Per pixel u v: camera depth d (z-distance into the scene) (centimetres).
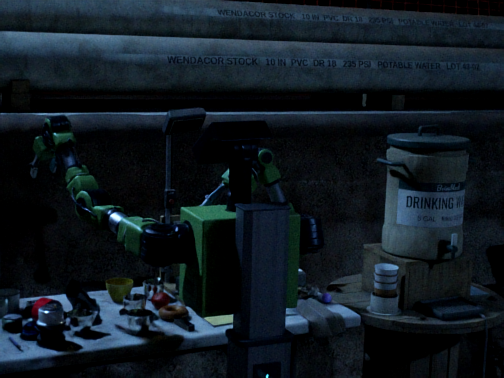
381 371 329.7
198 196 395.8
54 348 255.9
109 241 376.0
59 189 365.0
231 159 227.7
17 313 284.2
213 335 273.4
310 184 420.3
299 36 494.4
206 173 396.2
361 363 412.3
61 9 432.2
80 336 267.0
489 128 465.7
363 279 342.7
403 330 304.7
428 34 532.7
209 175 397.2
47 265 362.5
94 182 252.4
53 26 432.2
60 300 303.5
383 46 472.4
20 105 385.2
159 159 384.0
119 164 376.3
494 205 478.1
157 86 414.8
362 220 432.6
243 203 229.8
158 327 277.8
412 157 312.8
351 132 427.3
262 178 273.3
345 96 518.2
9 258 356.1
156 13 454.4
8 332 268.6
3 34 382.1
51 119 258.6
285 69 438.5
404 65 470.5
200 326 280.1
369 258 337.9
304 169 419.4
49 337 256.5
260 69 432.3
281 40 491.3
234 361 219.7
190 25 463.3
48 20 429.9
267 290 218.0
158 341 265.5
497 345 449.7
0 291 287.0
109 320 283.3
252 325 217.9
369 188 435.8
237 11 476.1
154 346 264.7
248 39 482.2
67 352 253.3
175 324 280.9
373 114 440.6
